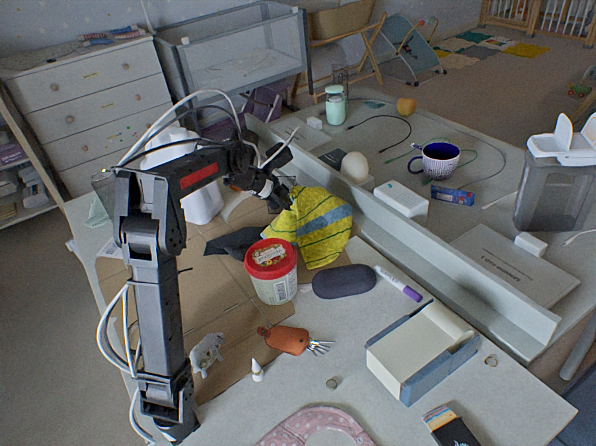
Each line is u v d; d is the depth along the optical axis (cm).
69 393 163.5
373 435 68.0
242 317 89.2
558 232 98.3
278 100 297.7
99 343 61.0
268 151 89.2
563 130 85.1
